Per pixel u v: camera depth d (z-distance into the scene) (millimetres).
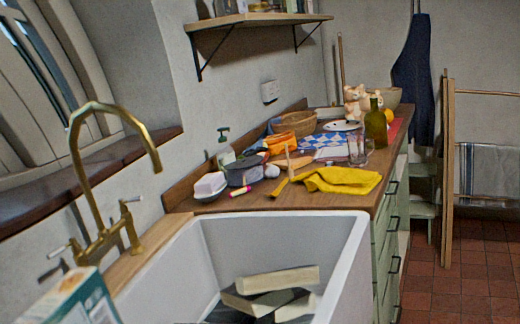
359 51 2310
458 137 2570
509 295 2197
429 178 2808
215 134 1330
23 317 405
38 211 684
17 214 657
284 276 909
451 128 1894
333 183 1110
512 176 1975
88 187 738
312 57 2175
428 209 2588
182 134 1139
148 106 1101
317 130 1673
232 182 1205
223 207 1088
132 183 956
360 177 1127
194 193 1139
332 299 733
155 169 677
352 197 1049
